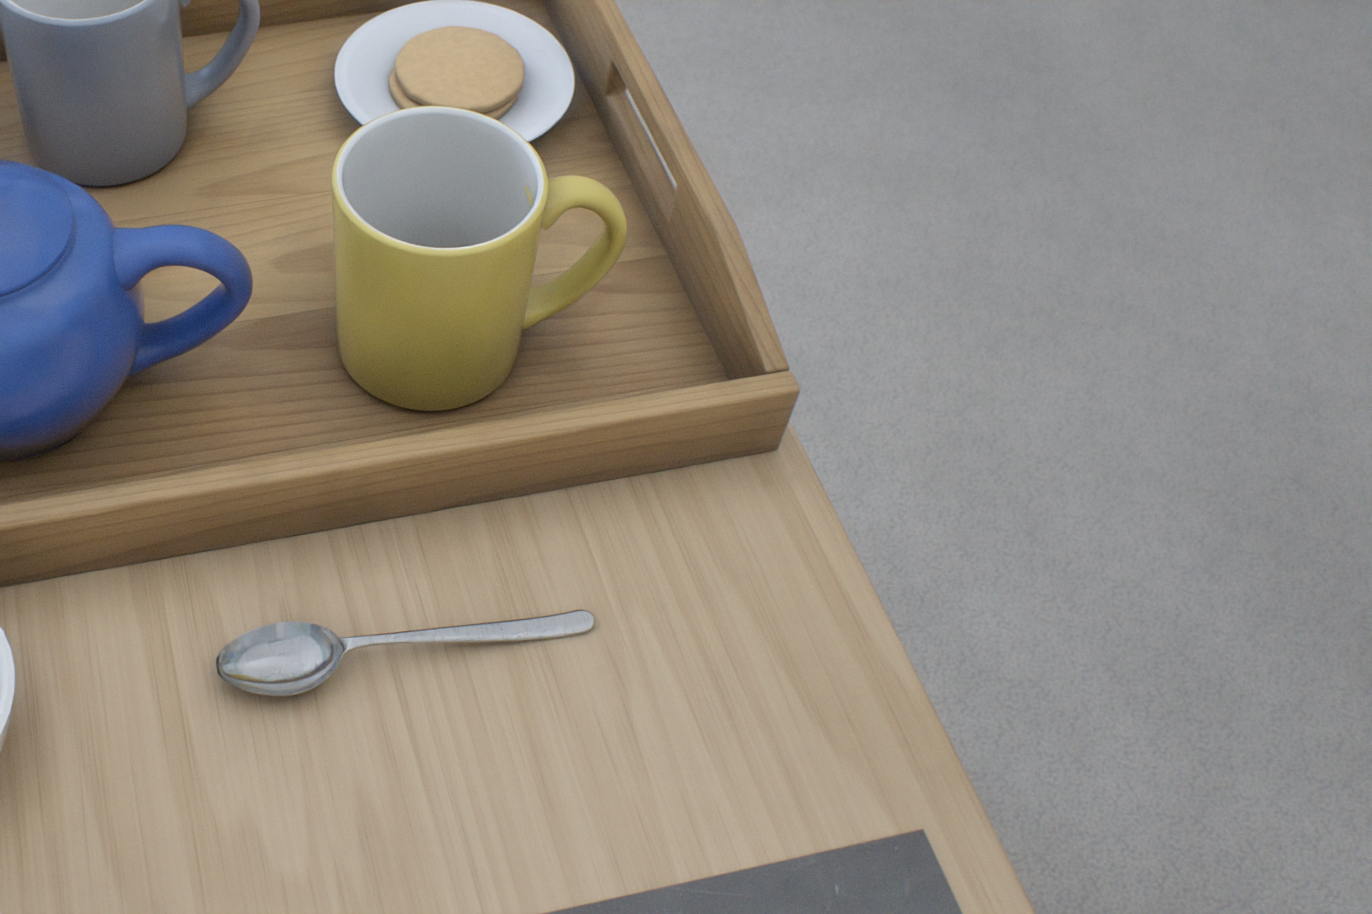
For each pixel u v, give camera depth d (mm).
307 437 597
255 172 694
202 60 746
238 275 564
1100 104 1419
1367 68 1454
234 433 599
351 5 763
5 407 536
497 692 536
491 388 603
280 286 649
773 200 1336
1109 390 1197
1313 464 1149
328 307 641
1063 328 1239
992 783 986
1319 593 1075
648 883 491
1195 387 1198
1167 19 1503
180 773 517
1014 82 1439
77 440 597
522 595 561
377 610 558
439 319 556
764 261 1289
